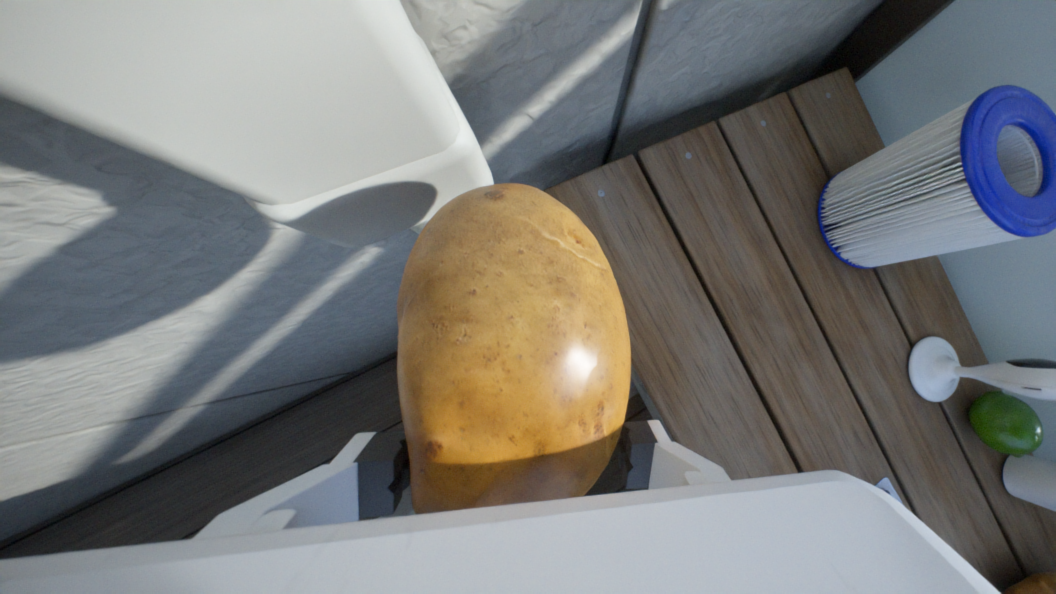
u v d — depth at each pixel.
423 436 0.091
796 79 0.450
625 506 0.081
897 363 0.368
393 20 0.084
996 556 0.381
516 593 0.059
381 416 0.863
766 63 0.357
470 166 0.149
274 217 0.121
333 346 0.547
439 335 0.093
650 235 0.308
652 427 0.132
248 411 0.682
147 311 0.236
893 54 0.377
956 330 0.394
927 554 0.079
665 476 0.119
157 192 0.159
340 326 0.471
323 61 0.082
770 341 0.331
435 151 0.132
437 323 0.095
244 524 0.073
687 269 0.314
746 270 0.330
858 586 0.069
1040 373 0.282
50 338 0.214
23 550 0.689
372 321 0.524
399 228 0.167
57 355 0.232
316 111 0.093
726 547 0.074
